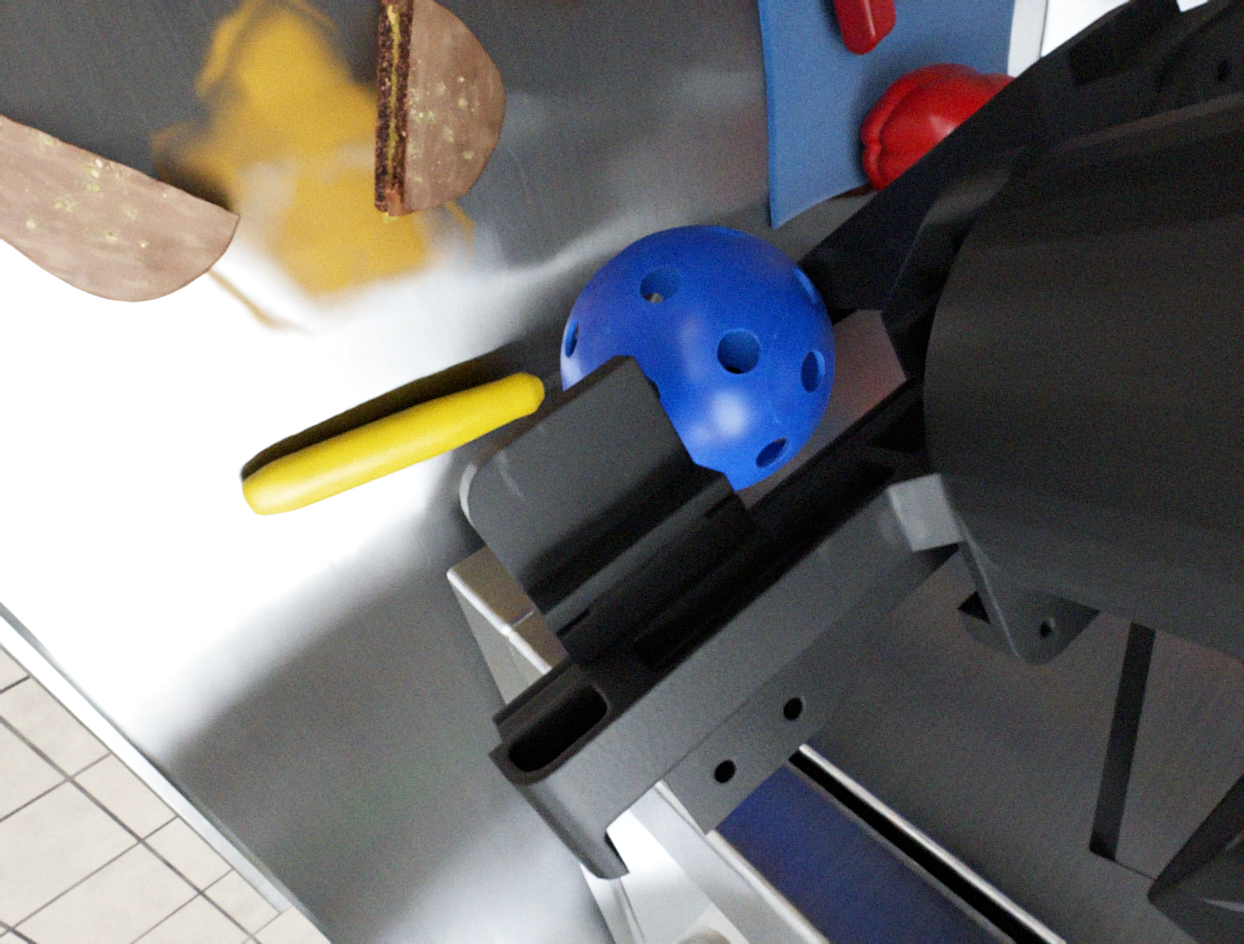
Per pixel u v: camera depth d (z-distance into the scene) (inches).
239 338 8.85
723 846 6.65
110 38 7.14
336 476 9.55
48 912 44.98
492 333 11.17
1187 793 6.18
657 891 15.46
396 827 13.49
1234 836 3.25
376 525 11.00
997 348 2.56
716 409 5.72
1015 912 5.73
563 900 18.24
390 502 11.02
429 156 8.55
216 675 10.15
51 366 7.73
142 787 46.17
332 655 11.28
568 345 6.69
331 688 11.48
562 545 3.33
